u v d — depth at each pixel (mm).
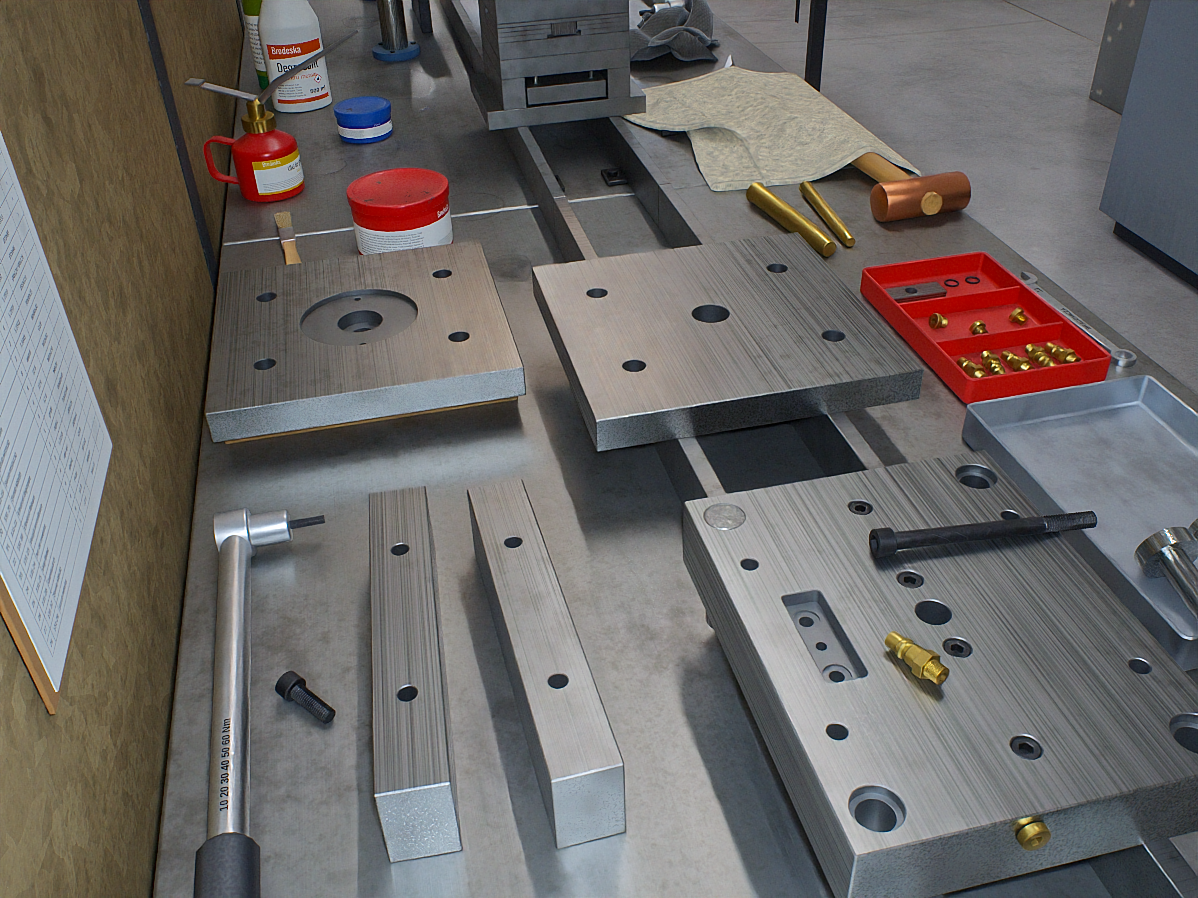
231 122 1727
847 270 1095
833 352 819
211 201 1365
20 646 492
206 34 1590
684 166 1332
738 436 868
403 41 1732
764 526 629
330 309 969
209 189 1365
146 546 770
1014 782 482
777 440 862
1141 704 515
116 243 828
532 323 1027
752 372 800
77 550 586
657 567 746
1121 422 861
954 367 899
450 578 743
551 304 894
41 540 533
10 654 496
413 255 1042
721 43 1751
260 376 871
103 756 603
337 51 1781
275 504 815
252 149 1250
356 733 637
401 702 582
